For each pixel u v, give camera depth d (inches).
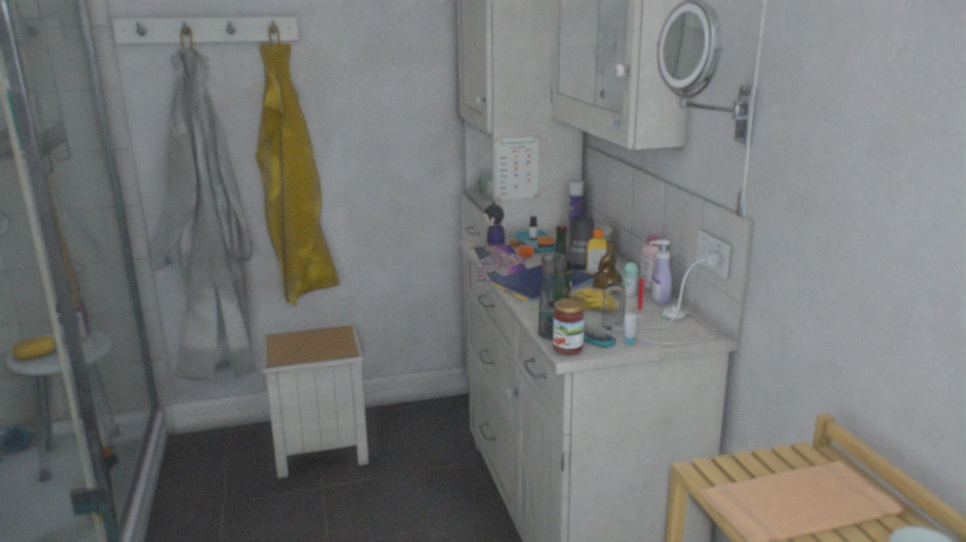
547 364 77.97
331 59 112.50
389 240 123.50
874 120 55.75
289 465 115.62
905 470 56.26
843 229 59.84
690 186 81.49
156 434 115.27
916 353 54.12
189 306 113.66
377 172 119.49
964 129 48.70
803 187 63.90
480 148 120.88
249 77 110.55
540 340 75.94
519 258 97.80
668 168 85.75
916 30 51.54
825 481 56.41
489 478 111.69
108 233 112.33
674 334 76.86
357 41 112.60
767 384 71.55
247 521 103.57
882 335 57.02
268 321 122.85
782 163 66.25
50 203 77.17
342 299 124.73
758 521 52.18
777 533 51.26
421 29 114.29
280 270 120.67
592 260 92.58
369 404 131.33
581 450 75.44
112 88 106.44
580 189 106.72
